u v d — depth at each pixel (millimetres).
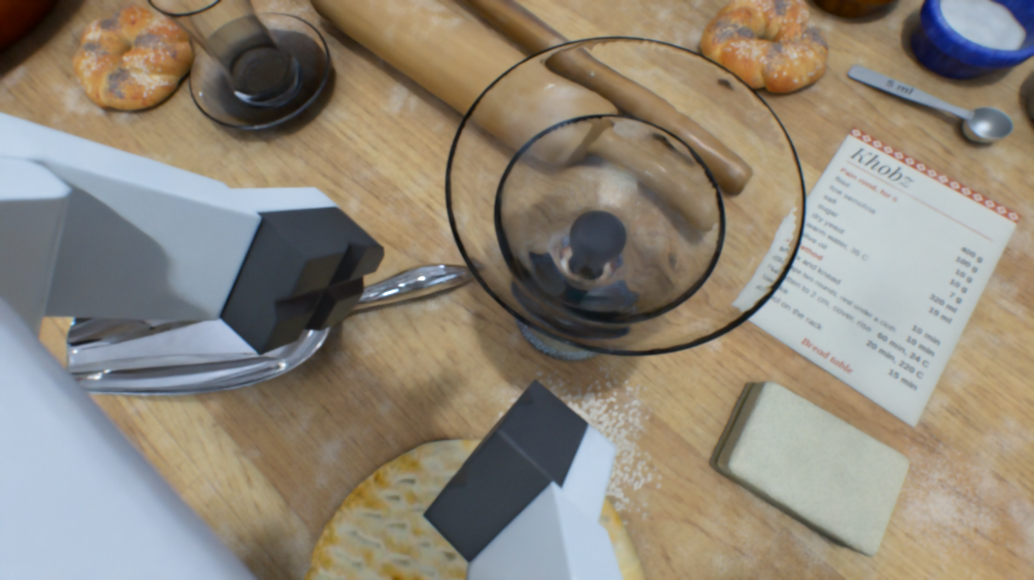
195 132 364
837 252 316
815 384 292
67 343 264
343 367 305
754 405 265
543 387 63
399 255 327
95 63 352
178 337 288
